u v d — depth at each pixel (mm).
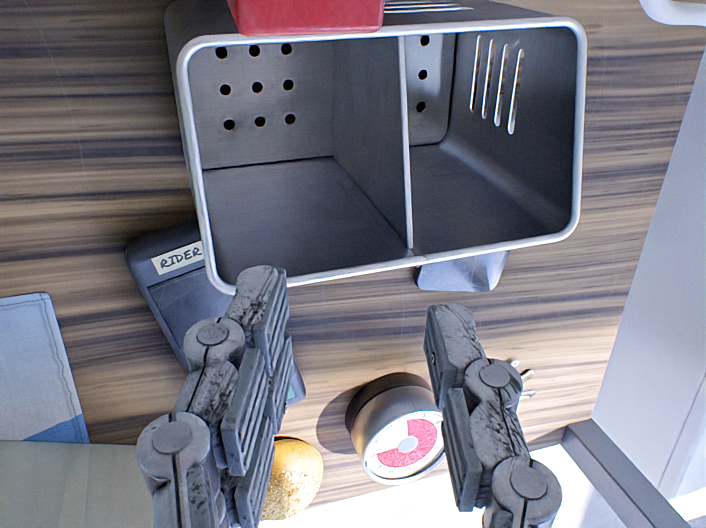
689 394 592
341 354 456
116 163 334
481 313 481
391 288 439
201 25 228
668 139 452
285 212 296
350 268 244
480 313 481
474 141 352
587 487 2230
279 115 343
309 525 1827
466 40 343
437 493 1953
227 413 126
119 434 427
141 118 326
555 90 272
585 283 502
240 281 161
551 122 279
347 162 339
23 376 380
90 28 298
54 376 387
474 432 137
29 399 390
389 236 273
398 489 1878
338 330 443
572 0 371
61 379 390
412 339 471
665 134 448
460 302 468
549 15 250
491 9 267
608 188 457
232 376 133
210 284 360
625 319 664
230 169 347
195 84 320
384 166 280
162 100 325
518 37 294
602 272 502
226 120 341
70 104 312
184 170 348
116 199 344
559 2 369
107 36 302
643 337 642
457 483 137
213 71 320
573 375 558
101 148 327
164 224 360
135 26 304
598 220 471
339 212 296
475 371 151
